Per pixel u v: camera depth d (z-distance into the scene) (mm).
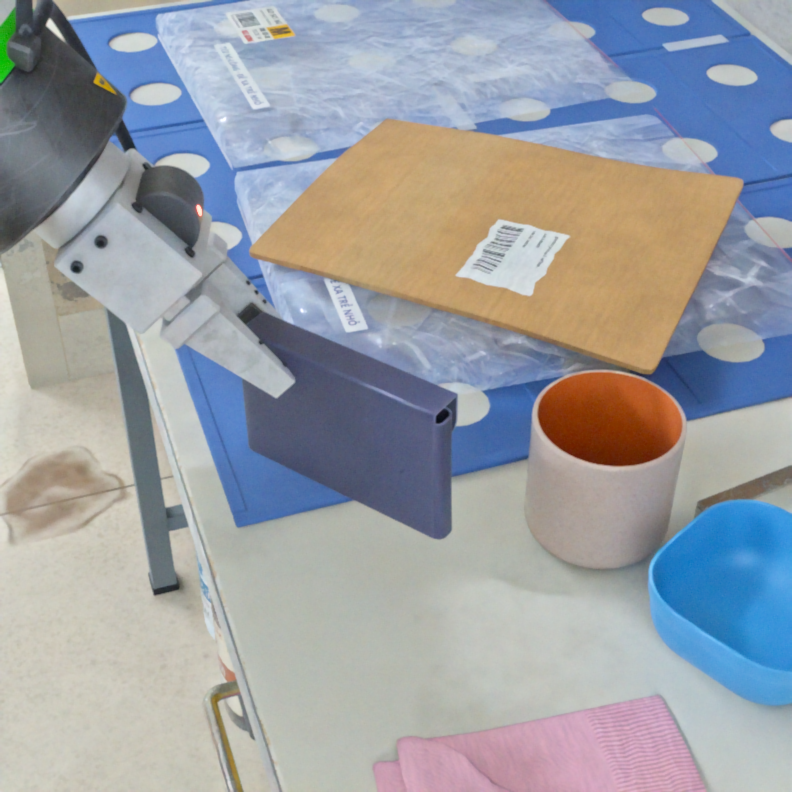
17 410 1986
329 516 755
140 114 1106
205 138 1076
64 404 1997
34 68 589
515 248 888
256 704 657
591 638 688
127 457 1909
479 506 761
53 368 2014
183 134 1081
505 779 618
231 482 770
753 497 748
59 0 1678
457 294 848
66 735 1547
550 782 617
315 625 694
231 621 696
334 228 905
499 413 819
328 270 867
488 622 696
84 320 1980
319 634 690
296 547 736
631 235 899
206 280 699
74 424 1963
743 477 780
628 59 1185
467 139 1001
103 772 1509
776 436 808
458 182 951
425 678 668
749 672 623
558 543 713
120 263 632
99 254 629
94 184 623
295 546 737
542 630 692
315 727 646
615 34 1224
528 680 668
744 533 711
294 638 688
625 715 646
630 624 695
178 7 1263
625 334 822
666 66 1174
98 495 1848
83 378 2044
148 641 1653
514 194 940
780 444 802
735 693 646
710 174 947
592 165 970
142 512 1615
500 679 668
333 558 730
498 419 814
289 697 659
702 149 1071
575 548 708
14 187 592
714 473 783
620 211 922
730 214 916
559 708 655
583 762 626
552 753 629
